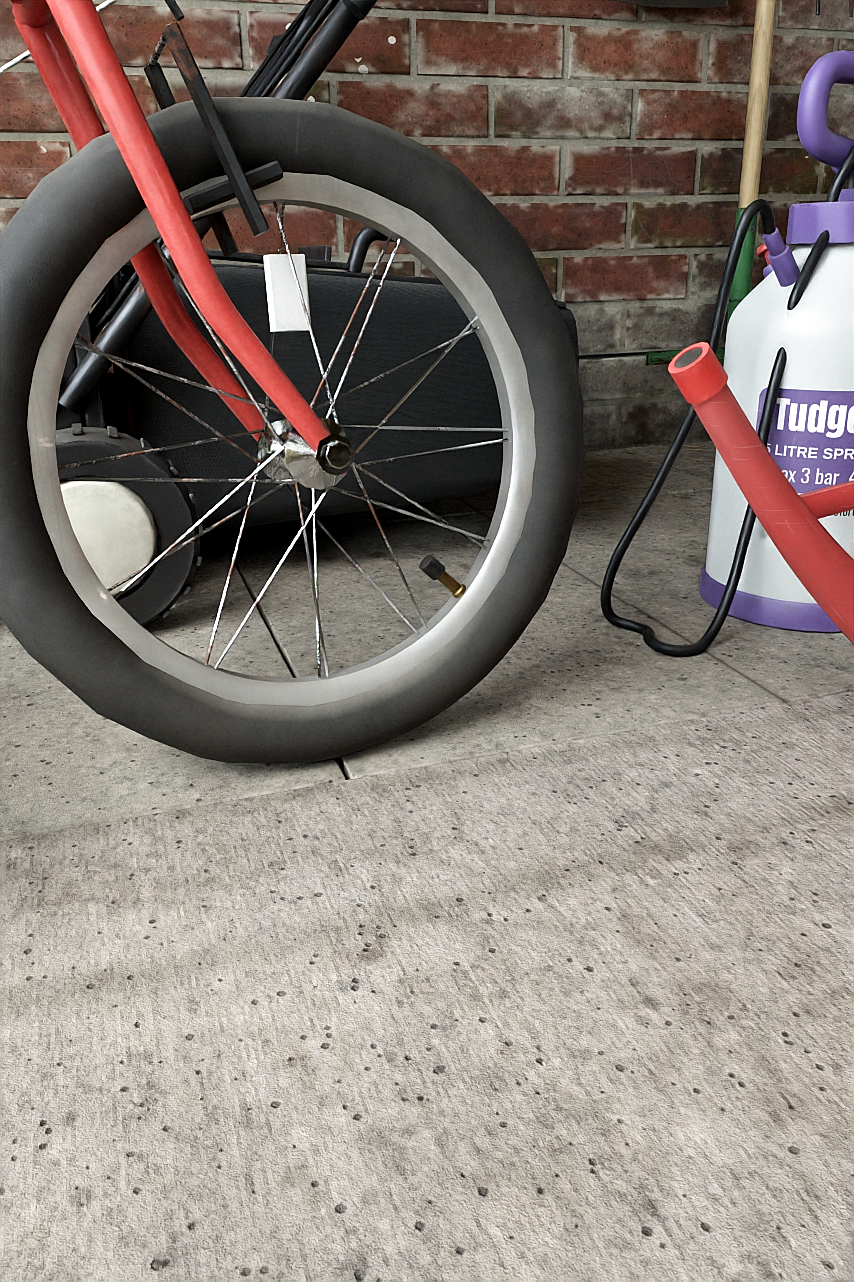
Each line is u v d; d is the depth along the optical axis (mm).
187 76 517
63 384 856
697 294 1587
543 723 706
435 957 475
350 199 587
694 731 689
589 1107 391
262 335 921
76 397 853
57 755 676
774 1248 335
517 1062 413
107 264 540
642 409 1626
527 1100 395
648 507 843
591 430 1612
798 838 564
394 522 1241
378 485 1005
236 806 608
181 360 921
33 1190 361
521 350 648
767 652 819
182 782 638
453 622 668
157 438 946
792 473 820
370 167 579
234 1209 353
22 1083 408
